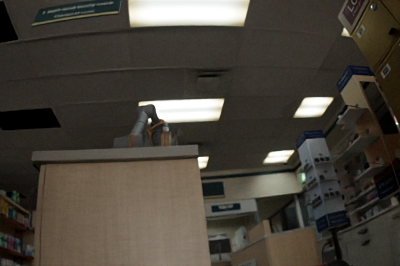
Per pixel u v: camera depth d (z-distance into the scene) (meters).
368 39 0.892
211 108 4.092
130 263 0.618
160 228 0.673
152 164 0.763
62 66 3.017
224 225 10.127
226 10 2.644
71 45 2.775
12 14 2.244
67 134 4.266
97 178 0.726
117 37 2.793
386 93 0.830
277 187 6.027
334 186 2.118
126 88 3.518
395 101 0.785
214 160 5.663
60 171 0.724
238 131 4.760
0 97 3.264
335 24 2.853
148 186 0.729
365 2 0.864
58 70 3.060
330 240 2.521
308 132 2.373
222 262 5.211
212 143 5.019
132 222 0.674
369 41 0.888
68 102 3.597
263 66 3.417
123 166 0.752
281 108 4.284
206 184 5.920
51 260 0.592
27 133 4.113
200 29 2.839
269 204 7.910
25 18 2.334
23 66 2.887
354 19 0.955
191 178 0.751
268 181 6.090
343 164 4.207
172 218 0.689
